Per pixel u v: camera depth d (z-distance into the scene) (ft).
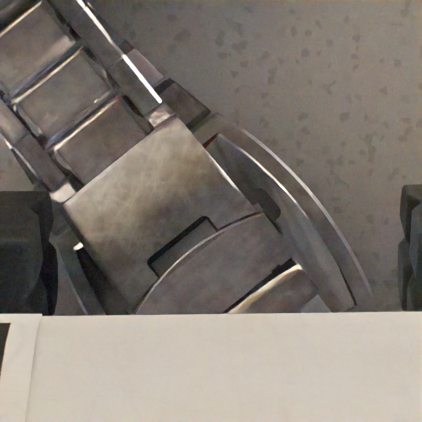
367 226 0.601
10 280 0.508
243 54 0.620
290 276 0.539
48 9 0.547
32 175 0.595
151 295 0.537
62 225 0.591
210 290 0.537
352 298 0.567
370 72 0.610
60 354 0.370
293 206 0.576
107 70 0.589
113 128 0.553
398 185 0.602
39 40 0.547
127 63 0.553
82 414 0.344
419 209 0.514
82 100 0.553
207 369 0.361
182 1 0.627
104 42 0.550
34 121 0.553
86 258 0.585
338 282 0.569
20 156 0.556
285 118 0.613
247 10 0.622
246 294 0.544
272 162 0.580
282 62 0.616
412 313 0.390
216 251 0.536
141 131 0.554
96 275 0.584
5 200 0.532
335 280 0.569
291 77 0.615
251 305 0.539
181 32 0.625
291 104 0.613
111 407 0.346
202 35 0.623
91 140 0.553
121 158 0.550
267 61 0.618
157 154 0.546
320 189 0.607
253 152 0.582
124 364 0.364
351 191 0.604
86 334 0.379
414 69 0.607
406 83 0.607
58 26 0.548
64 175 0.554
